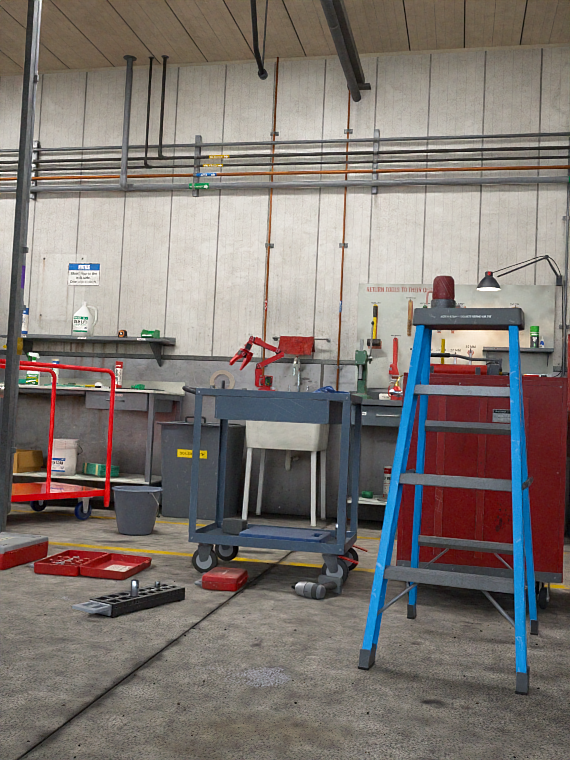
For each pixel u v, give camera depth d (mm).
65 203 6759
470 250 6019
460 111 6094
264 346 3834
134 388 6062
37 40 4563
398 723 2012
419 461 2940
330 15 4945
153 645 2584
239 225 6419
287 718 2012
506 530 3342
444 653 2642
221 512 4188
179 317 6483
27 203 4518
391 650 2649
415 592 3104
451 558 3383
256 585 3562
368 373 6097
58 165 6793
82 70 6790
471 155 6057
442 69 6141
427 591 3600
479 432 2859
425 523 3414
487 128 6043
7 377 4406
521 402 2765
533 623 2921
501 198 5992
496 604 2425
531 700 2226
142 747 1800
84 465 6165
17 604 3032
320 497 6155
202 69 6563
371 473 6082
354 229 6217
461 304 5977
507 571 3329
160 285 6534
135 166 6570
